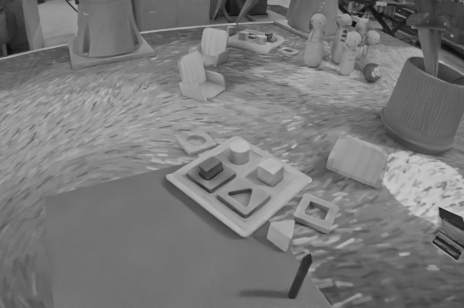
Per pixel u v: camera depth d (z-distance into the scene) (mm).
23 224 451
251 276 407
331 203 505
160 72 902
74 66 909
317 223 470
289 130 690
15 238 428
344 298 385
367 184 561
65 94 784
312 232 472
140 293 379
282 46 1145
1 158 571
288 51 1104
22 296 358
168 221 474
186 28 1272
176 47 1077
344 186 556
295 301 380
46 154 588
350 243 457
